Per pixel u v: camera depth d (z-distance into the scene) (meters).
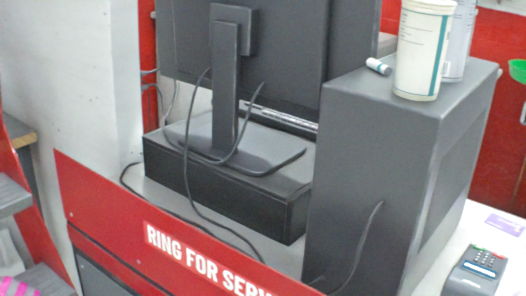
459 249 0.895
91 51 1.056
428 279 0.812
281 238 0.889
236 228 0.932
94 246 0.957
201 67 0.998
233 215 0.950
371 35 0.760
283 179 0.908
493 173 2.624
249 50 0.864
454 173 0.724
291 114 0.929
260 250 0.873
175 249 0.765
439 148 0.578
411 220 0.615
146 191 1.036
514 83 2.392
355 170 0.644
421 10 0.542
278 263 0.841
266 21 0.850
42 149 1.388
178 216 0.948
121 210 0.832
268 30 0.855
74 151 1.256
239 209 0.933
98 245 0.952
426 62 0.566
